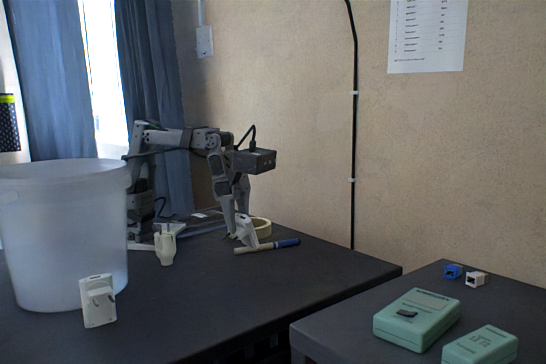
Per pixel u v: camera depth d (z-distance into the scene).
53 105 2.275
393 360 0.470
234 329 0.571
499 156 0.682
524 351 0.481
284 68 1.045
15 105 3.324
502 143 0.675
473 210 0.728
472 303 0.592
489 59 0.671
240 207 0.794
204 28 1.282
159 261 0.814
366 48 0.849
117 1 1.391
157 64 1.238
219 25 1.234
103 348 0.535
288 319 0.611
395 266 0.767
